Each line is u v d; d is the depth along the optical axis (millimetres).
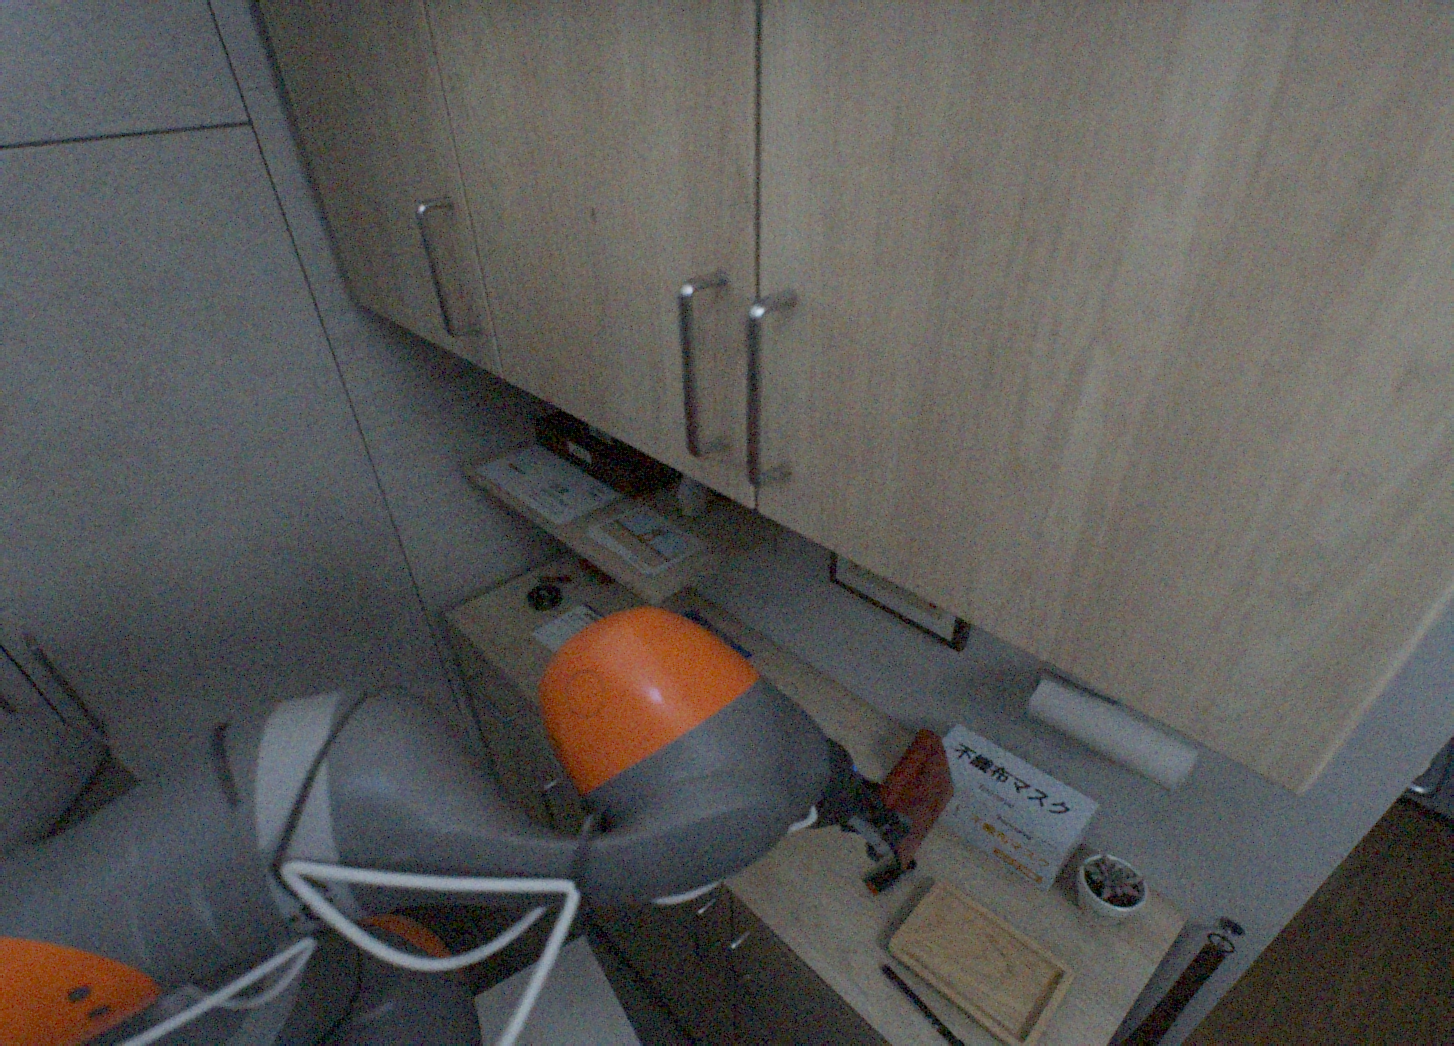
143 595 1128
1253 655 371
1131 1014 1102
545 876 399
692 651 447
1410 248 266
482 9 584
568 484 1227
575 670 444
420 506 1368
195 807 384
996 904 953
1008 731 1030
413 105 724
